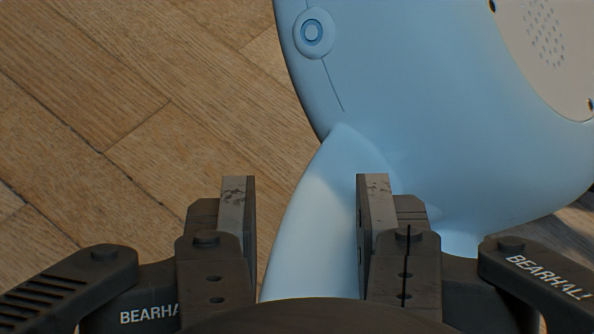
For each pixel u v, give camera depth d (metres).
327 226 0.328
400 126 0.353
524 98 0.356
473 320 0.282
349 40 0.351
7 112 0.854
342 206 0.335
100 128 0.847
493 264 0.277
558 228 0.803
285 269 0.316
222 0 0.904
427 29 0.344
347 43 0.352
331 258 0.323
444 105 0.347
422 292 0.251
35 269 0.791
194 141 0.841
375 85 0.351
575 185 0.376
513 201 0.366
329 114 0.359
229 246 0.285
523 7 0.370
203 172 0.828
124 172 0.828
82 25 0.893
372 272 0.259
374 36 0.348
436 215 0.370
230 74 0.869
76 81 0.867
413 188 0.363
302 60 0.359
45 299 0.263
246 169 0.829
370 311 0.194
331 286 0.318
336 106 0.357
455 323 0.283
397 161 0.358
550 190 0.369
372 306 0.196
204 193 0.819
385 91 0.350
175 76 0.869
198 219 0.313
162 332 0.283
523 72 0.358
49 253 0.797
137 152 0.836
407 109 0.350
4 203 0.817
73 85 0.866
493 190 0.362
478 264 0.282
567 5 0.393
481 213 0.370
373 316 0.193
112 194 0.819
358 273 0.325
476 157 0.354
